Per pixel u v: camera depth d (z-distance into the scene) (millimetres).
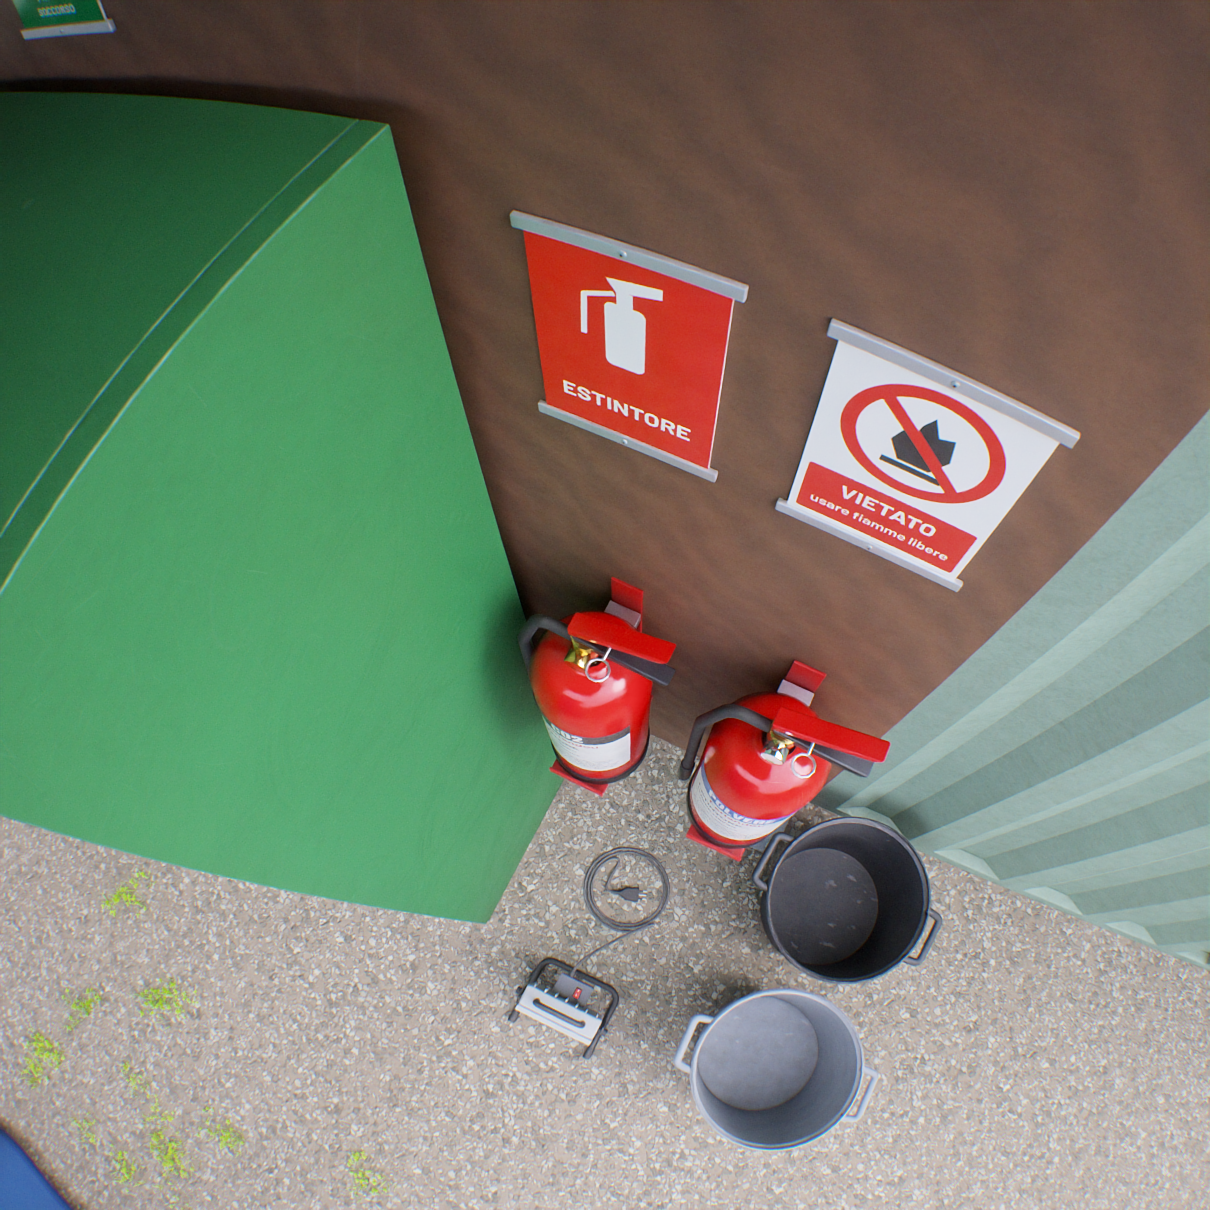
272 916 1930
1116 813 1319
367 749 827
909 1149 1696
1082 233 331
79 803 420
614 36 355
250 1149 1678
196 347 380
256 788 634
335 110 481
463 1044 1821
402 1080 1779
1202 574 718
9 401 356
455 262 589
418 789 1033
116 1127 1663
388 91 449
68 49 490
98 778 432
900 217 383
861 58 310
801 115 355
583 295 557
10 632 328
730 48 336
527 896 1967
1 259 406
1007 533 565
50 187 434
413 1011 1850
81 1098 1685
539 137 443
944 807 1671
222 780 578
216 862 609
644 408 648
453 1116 1747
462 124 455
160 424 380
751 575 819
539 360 660
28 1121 1632
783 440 606
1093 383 408
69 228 411
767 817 950
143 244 397
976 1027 1814
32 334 375
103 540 373
